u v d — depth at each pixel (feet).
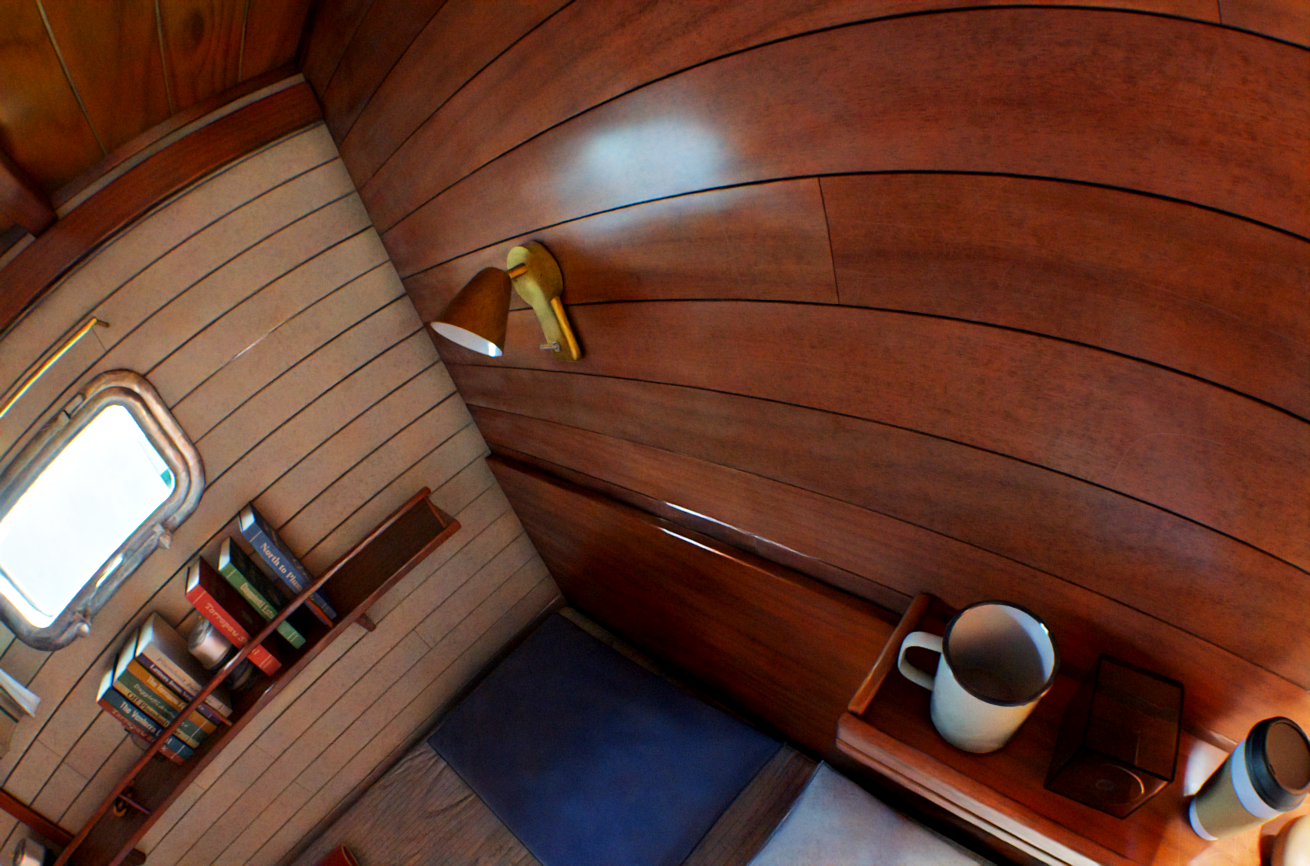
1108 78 0.302
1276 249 0.247
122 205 1.207
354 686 3.081
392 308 2.475
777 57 0.636
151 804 1.792
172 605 2.092
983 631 1.105
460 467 3.149
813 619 1.770
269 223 1.820
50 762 1.597
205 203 1.543
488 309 1.435
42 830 1.510
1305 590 0.419
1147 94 0.273
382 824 3.071
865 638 1.609
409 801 3.159
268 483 2.329
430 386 2.816
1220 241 0.323
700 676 3.072
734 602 2.121
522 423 2.599
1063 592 0.970
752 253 1.033
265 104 1.449
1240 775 0.497
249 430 2.164
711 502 1.876
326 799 3.133
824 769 2.324
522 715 2.846
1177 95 0.236
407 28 1.025
